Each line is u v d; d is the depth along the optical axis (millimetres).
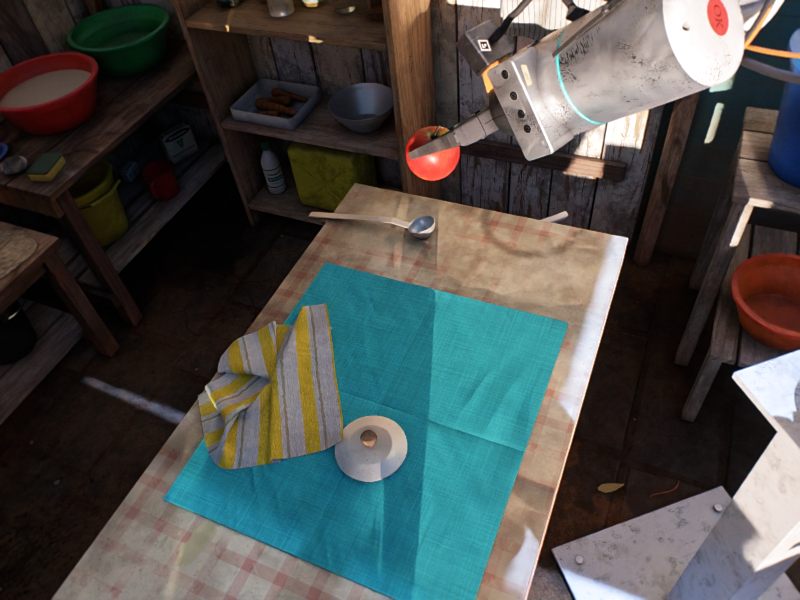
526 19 1740
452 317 1009
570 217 2270
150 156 2639
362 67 2171
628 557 1578
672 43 484
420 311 1023
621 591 1527
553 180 2186
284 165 2627
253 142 2418
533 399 896
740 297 1557
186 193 2445
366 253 1127
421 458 851
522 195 2286
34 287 2382
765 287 1683
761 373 894
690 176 2013
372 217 1164
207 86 2110
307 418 908
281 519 812
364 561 768
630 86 530
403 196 1223
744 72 1730
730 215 1519
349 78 2223
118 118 2024
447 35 1959
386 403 914
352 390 934
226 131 2256
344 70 2208
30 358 2051
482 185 2327
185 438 907
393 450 846
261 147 2369
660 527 1619
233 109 2178
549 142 597
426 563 760
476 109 2106
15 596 1663
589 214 2227
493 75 601
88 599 769
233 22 1903
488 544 768
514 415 882
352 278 1087
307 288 1083
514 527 780
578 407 883
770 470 983
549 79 581
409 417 895
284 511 819
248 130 2182
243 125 2188
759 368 899
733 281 1592
